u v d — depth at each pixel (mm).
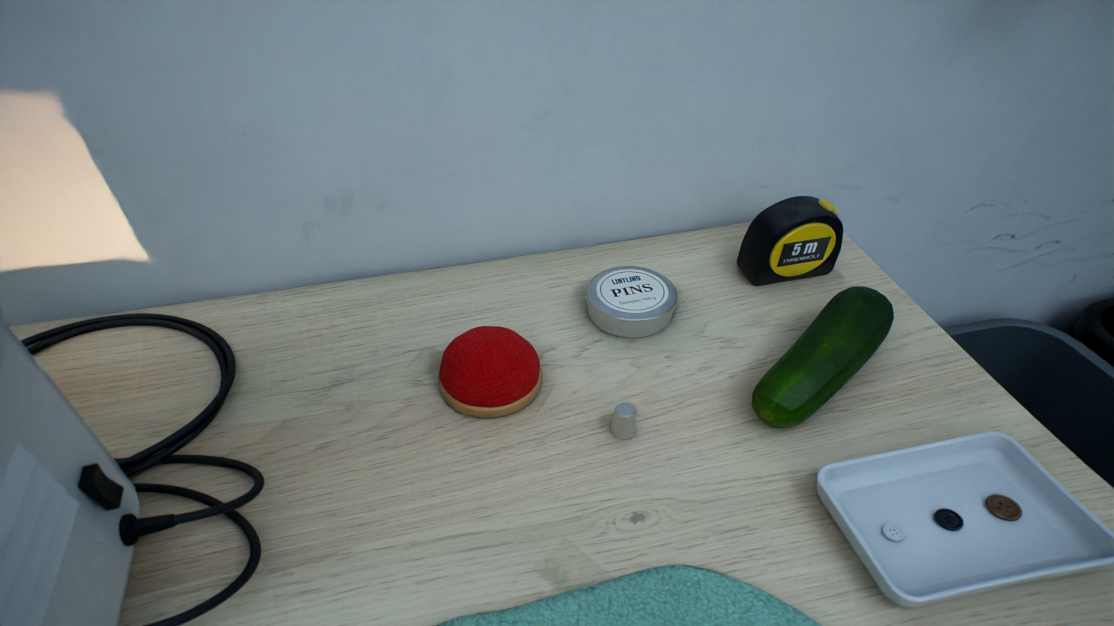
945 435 477
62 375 507
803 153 627
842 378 470
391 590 393
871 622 384
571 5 485
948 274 801
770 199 654
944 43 585
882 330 498
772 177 637
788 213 556
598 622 377
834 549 415
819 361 466
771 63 556
